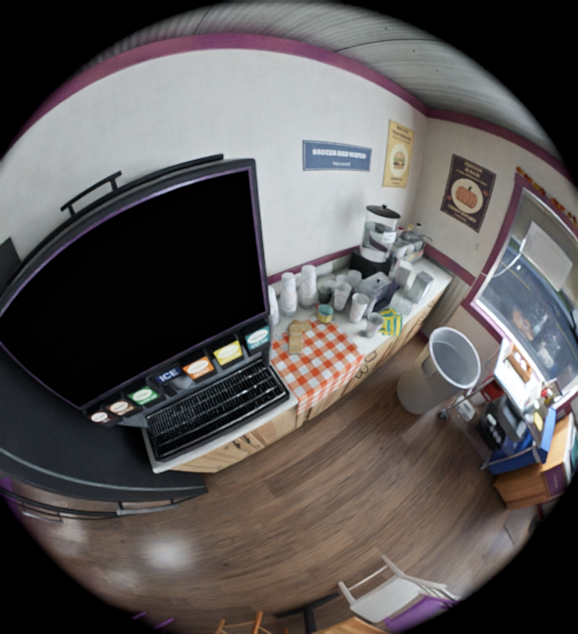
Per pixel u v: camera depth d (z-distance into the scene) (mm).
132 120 290
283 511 1124
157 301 324
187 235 281
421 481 1120
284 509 1135
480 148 531
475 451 1127
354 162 880
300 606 423
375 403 1667
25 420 165
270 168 727
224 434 714
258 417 774
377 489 1165
